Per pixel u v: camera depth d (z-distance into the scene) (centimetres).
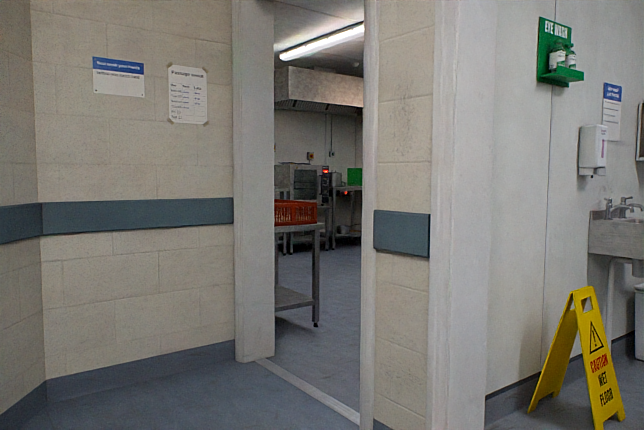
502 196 210.8
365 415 197.7
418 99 170.7
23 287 213.5
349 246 748.1
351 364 283.0
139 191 251.9
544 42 220.7
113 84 240.7
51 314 231.5
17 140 208.8
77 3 229.3
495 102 203.3
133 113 247.6
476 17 160.8
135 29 245.4
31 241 219.5
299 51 580.0
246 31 270.7
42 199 226.1
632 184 288.2
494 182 206.6
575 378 261.3
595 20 248.7
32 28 219.3
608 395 215.0
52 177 227.9
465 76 159.5
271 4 278.8
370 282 191.7
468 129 162.3
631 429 211.9
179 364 270.7
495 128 204.5
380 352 191.9
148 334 259.7
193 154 267.7
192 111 265.6
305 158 748.2
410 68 173.0
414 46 171.1
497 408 218.9
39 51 221.5
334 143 779.5
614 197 275.2
